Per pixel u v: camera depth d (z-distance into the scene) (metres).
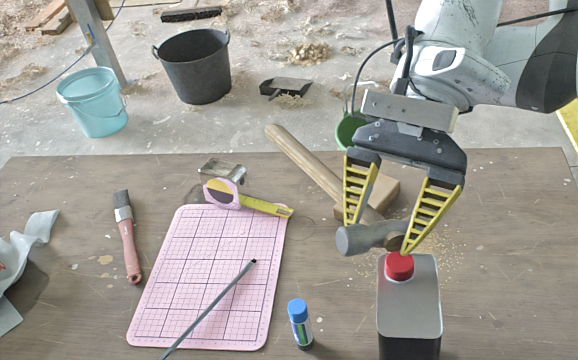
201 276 0.835
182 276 0.841
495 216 0.851
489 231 0.829
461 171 0.514
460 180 0.502
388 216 0.883
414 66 0.527
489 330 0.700
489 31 0.542
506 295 0.737
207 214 0.943
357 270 0.806
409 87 0.537
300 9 3.651
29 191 1.074
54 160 1.148
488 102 0.618
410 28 0.504
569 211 0.837
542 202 0.860
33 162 1.153
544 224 0.824
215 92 2.825
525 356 0.666
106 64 2.994
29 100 3.184
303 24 3.434
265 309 0.771
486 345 0.684
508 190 0.891
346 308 0.757
